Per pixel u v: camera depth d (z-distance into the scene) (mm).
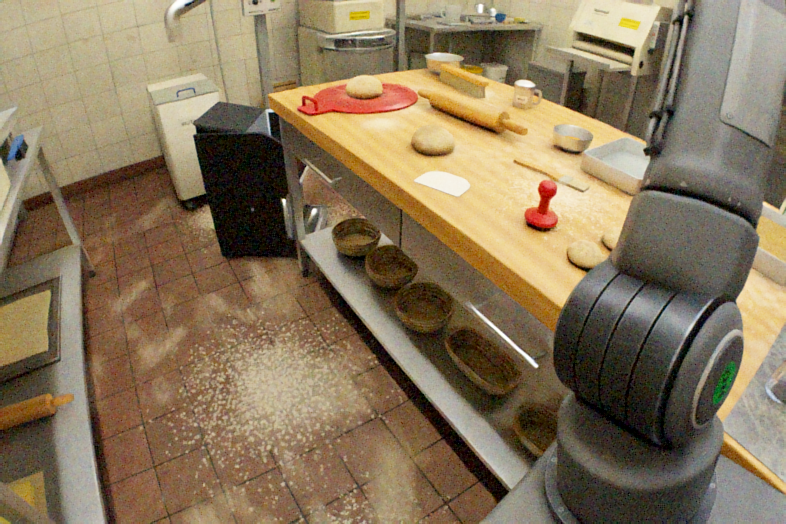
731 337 218
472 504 1248
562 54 2609
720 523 310
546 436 1197
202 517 1177
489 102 1512
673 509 257
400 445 1423
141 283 2057
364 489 1291
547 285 715
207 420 1466
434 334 1539
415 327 1494
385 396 1583
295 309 1941
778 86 217
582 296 282
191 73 2903
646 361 228
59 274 1759
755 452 441
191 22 2697
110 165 2896
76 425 1162
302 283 2083
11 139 1406
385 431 1464
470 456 1386
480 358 1441
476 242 813
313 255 1896
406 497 1271
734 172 226
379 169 1048
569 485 311
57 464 1045
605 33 2566
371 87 1445
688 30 263
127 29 2471
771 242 800
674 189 249
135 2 2402
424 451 1403
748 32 217
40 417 1143
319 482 1304
